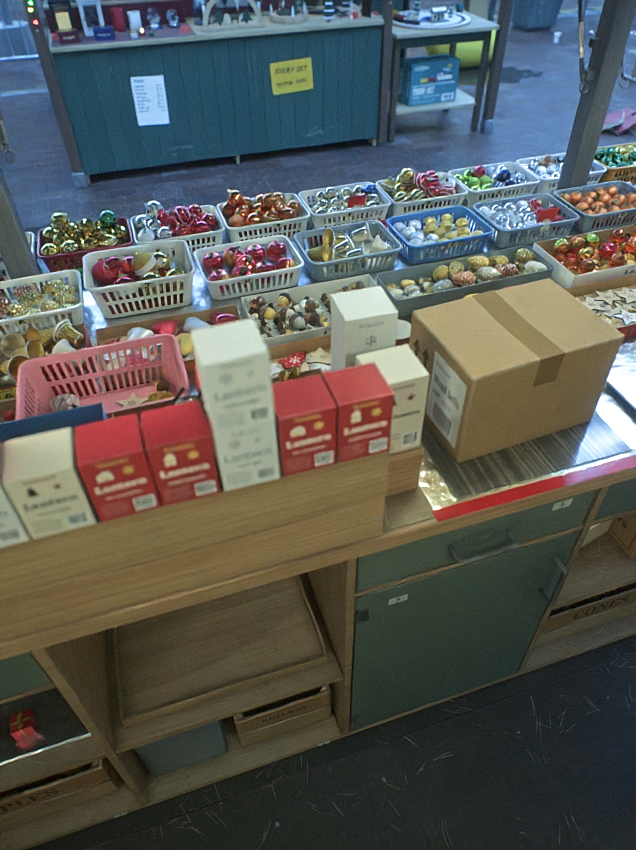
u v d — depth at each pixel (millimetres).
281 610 1474
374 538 1003
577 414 1158
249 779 1612
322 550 984
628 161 2106
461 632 1407
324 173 4521
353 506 934
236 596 1503
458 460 1108
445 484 1084
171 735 1292
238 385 706
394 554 1099
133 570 868
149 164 4450
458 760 1639
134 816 1554
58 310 1388
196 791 1593
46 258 1637
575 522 1236
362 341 978
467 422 1044
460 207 1754
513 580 1313
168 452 740
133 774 1388
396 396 917
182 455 750
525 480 1089
